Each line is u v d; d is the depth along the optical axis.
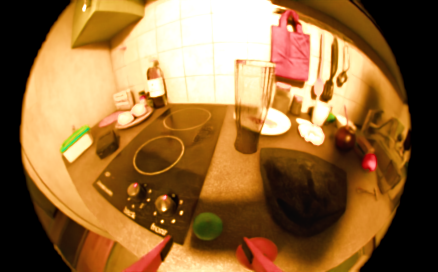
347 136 0.194
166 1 0.281
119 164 0.237
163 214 0.143
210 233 0.106
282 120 0.390
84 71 0.321
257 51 0.390
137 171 0.224
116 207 0.143
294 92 0.446
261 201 0.172
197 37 0.399
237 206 0.170
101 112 0.537
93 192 0.157
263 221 0.142
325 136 0.308
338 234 0.071
